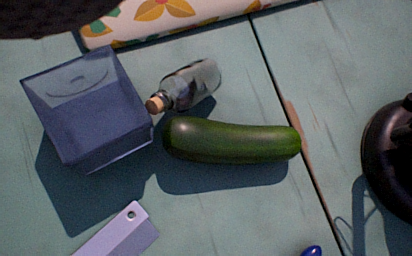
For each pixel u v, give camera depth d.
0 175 0.303
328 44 0.403
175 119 0.293
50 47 0.338
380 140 0.356
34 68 0.331
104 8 0.064
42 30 0.064
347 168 0.369
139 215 0.313
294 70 0.386
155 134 0.337
